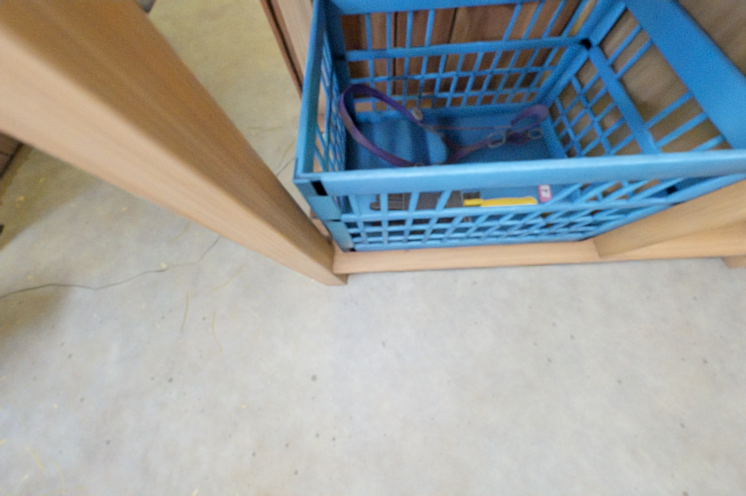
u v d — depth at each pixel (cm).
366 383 49.0
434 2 32.9
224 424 47.4
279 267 59.0
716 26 25.4
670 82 29.7
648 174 21.2
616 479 42.0
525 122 51.3
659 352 49.0
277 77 85.3
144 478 44.7
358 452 44.9
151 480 44.6
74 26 7.4
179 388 50.0
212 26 98.7
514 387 47.7
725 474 41.7
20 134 9.2
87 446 46.9
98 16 8.1
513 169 19.7
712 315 51.1
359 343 51.9
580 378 47.8
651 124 30.1
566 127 43.7
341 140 44.2
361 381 49.2
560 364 48.9
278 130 75.8
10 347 54.5
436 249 42.4
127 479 44.8
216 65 89.2
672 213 30.1
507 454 43.9
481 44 38.6
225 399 49.0
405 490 42.6
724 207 25.5
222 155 14.1
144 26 9.7
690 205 28.3
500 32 46.4
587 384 47.4
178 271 59.7
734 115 22.8
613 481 42.0
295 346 52.2
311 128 23.9
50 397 50.4
